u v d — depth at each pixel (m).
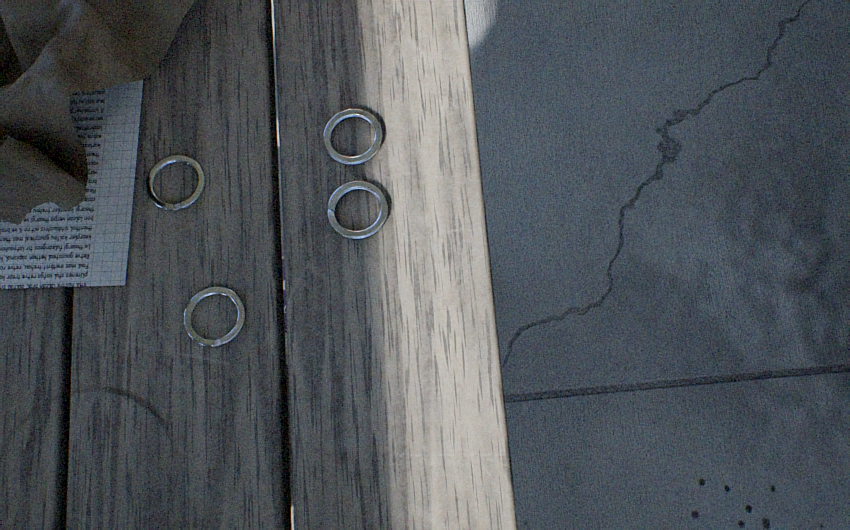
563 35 1.584
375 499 0.556
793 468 1.374
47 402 0.587
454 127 0.615
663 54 1.561
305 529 0.555
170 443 0.574
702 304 1.446
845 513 1.353
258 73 0.636
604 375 1.429
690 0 1.583
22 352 0.597
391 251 0.596
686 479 1.381
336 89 0.629
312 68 0.634
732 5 1.575
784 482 1.370
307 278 0.595
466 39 0.632
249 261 0.601
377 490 0.557
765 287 1.446
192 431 0.575
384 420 0.568
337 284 0.593
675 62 1.556
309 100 0.628
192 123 0.630
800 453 1.379
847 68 1.530
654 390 1.418
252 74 0.636
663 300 1.453
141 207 0.616
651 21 1.578
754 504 1.365
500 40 1.591
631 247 1.478
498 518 0.548
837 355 1.411
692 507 1.370
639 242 1.480
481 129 1.551
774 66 1.540
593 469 1.394
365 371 0.577
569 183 1.514
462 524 0.549
